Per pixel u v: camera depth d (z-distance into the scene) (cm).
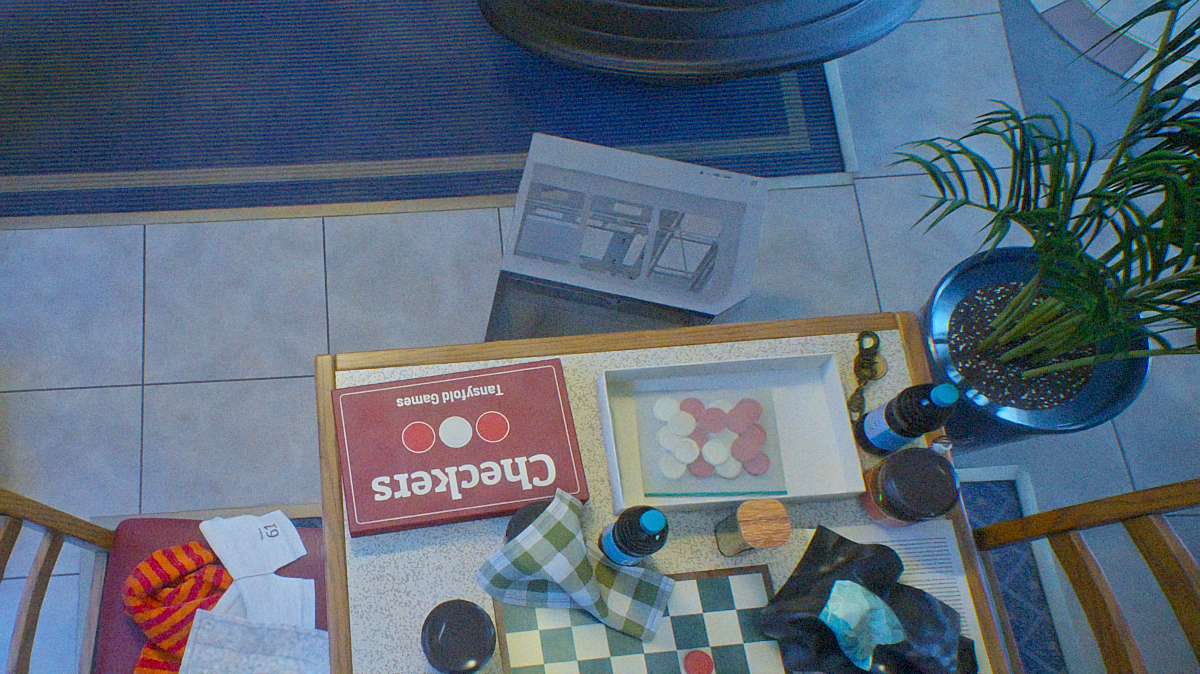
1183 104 222.1
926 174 218.3
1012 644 146.2
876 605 108.6
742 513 109.1
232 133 221.9
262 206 216.5
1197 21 114.4
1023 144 117.1
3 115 223.1
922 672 112.3
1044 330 168.3
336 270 212.0
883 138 221.0
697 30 180.0
